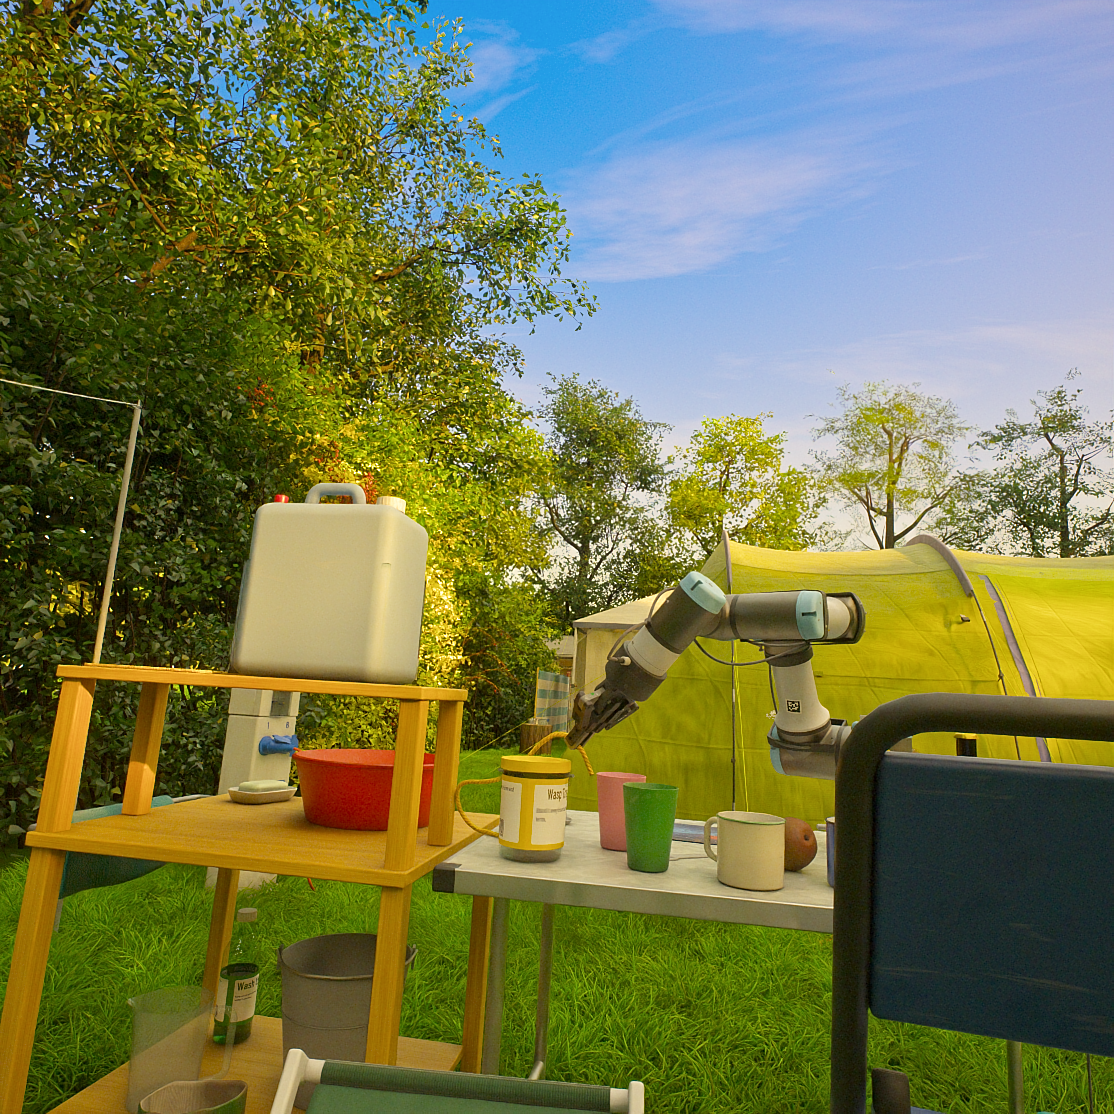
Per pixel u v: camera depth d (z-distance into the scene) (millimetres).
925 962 397
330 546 1092
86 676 1082
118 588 4624
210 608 4986
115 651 3650
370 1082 699
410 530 1148
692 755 3892
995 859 373
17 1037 1001
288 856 1000
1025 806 362
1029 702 353
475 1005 1350
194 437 4690
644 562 30937
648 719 4118
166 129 10009
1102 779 349
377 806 1207
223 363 4691
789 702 1206
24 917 1033
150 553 3616
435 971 2086
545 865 952
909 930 395
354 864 978
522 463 13517
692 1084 1455
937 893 386
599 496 30213
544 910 1313
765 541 28436
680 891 857
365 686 1009
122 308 4407
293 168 9256
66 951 1887
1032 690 3788
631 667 972
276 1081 1179
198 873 2840
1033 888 370
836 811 395
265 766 2770
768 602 967
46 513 4372
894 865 389
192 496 4666
